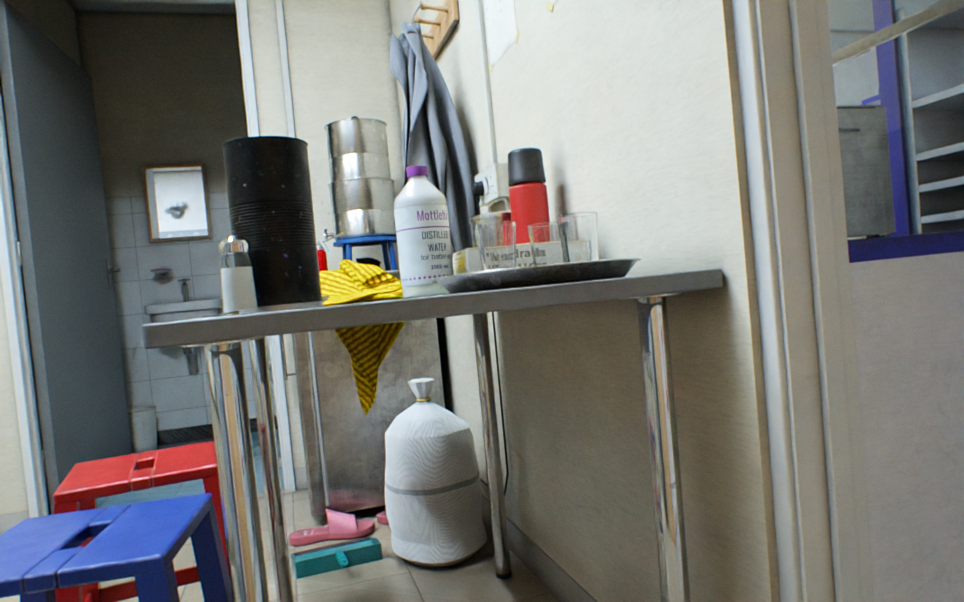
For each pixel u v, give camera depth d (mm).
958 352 949
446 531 1823
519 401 1732
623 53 1064
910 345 923
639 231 1073
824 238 817
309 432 2274
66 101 3066
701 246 918
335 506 2299
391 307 744
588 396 1322
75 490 1149
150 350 4064
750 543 876
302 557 2012
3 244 2462
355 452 2318
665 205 993
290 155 790
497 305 779
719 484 931
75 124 3148
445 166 1879
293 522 2372
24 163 2589
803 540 823
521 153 1297
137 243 4044
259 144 772
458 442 1878
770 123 808
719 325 897
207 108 4162
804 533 823
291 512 2487
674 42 929
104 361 3222
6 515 2473
